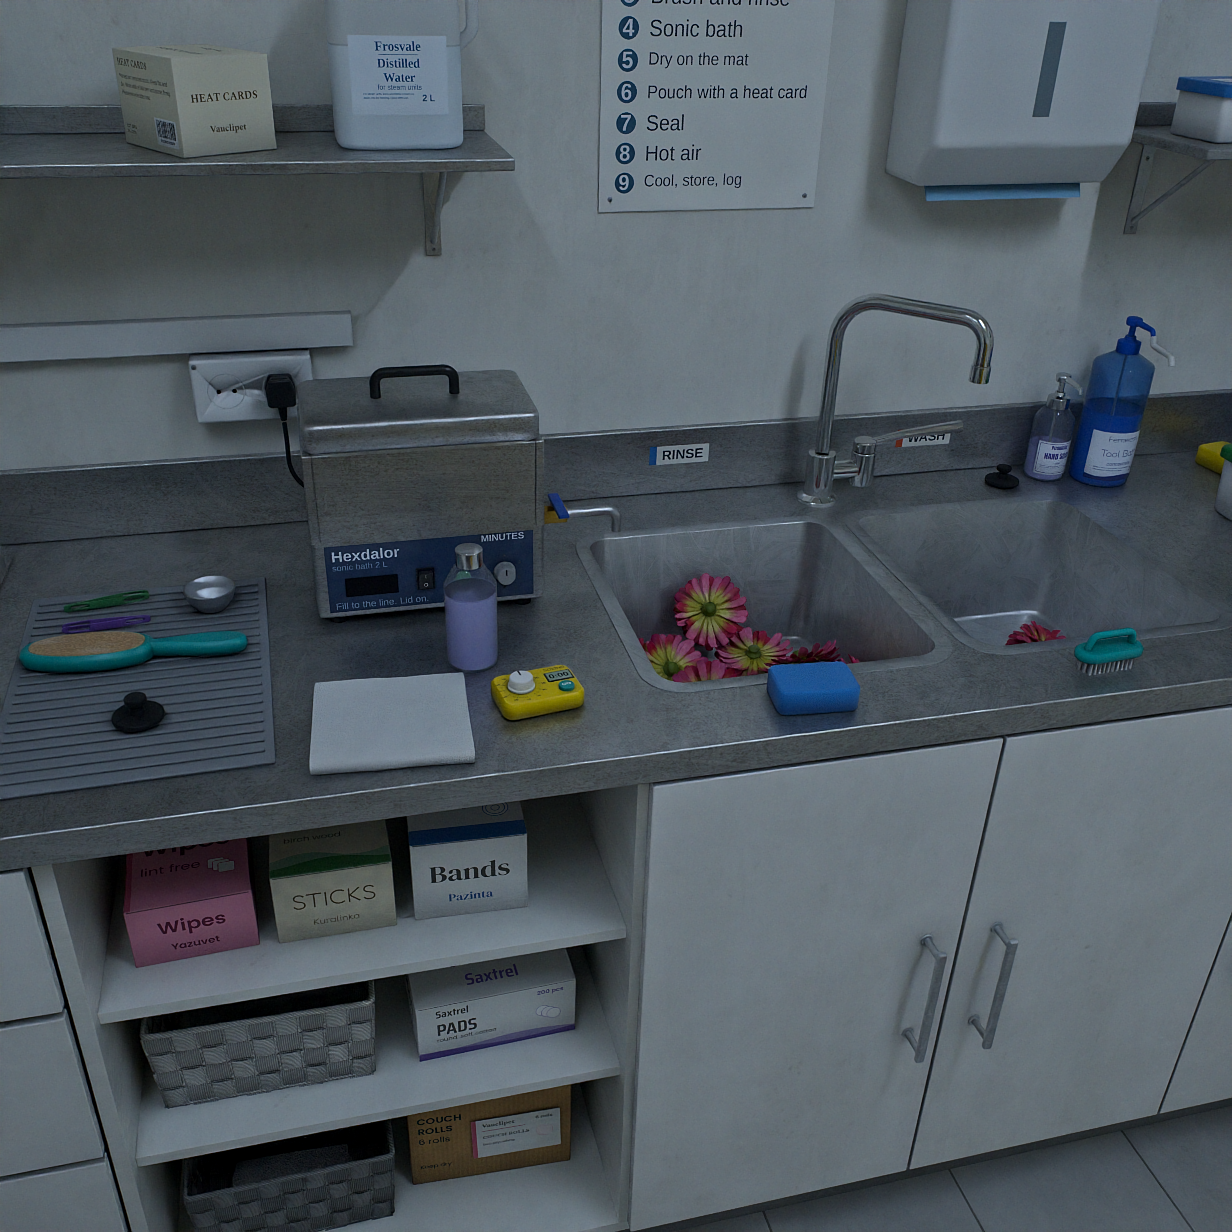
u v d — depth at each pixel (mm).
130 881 1316
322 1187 1556
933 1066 1598
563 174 1546
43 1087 1239
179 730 1225
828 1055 1531
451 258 1562
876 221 1682
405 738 1209
